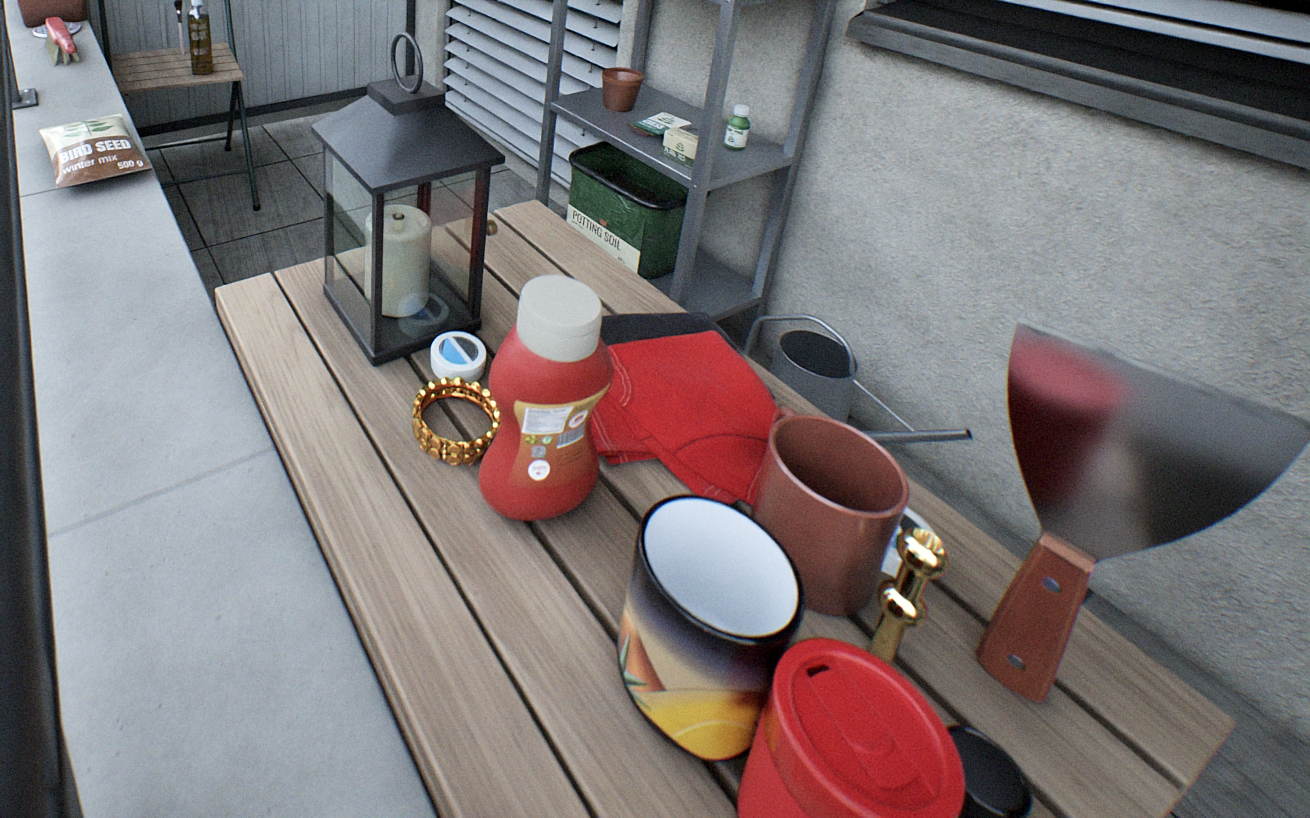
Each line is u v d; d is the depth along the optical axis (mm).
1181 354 1073
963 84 1271
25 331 493
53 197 993
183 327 753
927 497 550
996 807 365
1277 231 969
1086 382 374
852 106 1451
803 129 1533
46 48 1562
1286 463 325
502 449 510
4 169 320
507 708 420
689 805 380
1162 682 436
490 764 396
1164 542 365
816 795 312
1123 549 379
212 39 2668
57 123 1214
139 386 678
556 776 391
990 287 1283
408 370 665
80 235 908
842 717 331
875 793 306
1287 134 923
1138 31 1141
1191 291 1053
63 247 884
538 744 404
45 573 341
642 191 1860
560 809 378
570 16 2247
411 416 616
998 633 429
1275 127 938
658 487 555
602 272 806
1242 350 1016
